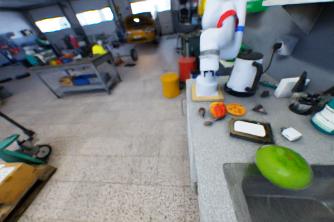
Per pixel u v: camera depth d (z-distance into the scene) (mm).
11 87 4157
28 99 3145
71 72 4616
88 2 8492
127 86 2946
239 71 604
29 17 9447
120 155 1447
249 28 1002
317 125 444
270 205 418
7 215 1008
